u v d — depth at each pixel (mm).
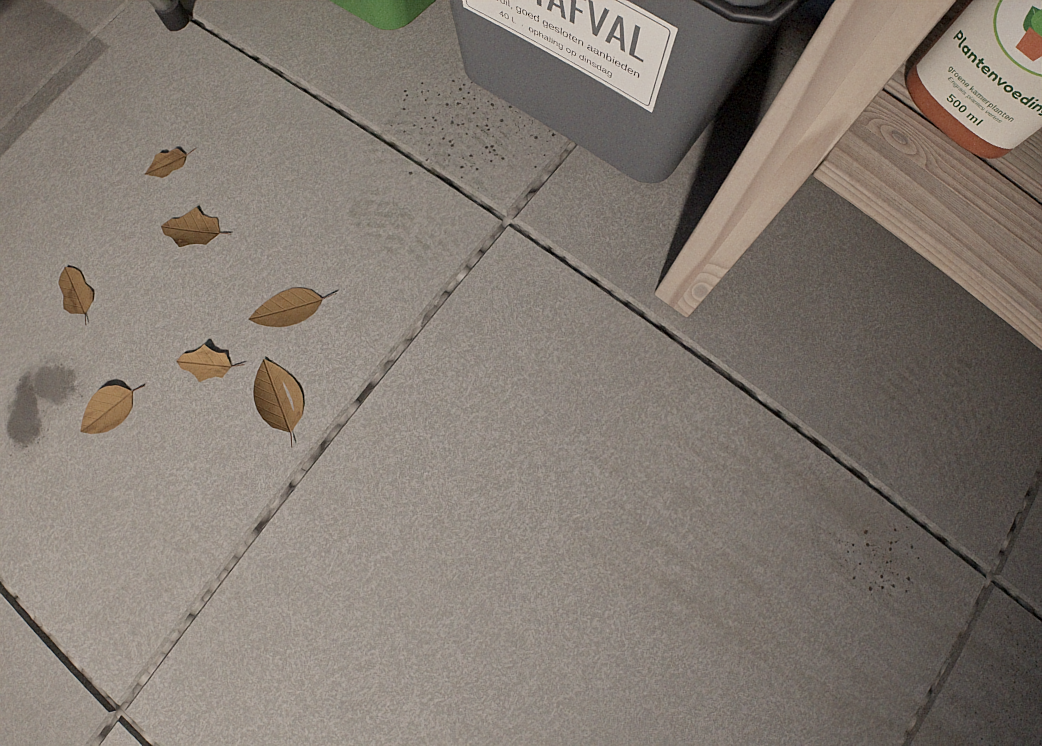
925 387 545
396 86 621
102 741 470
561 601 502
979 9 251
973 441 533
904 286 570
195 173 598
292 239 579
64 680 480
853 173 304
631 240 579
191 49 639
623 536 515
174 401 542
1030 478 524
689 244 452
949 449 531
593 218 584
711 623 497
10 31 654
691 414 539
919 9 198
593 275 575
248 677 485
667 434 535
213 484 524
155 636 491
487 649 493
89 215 589
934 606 496
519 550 512
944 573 503
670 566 508
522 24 475
